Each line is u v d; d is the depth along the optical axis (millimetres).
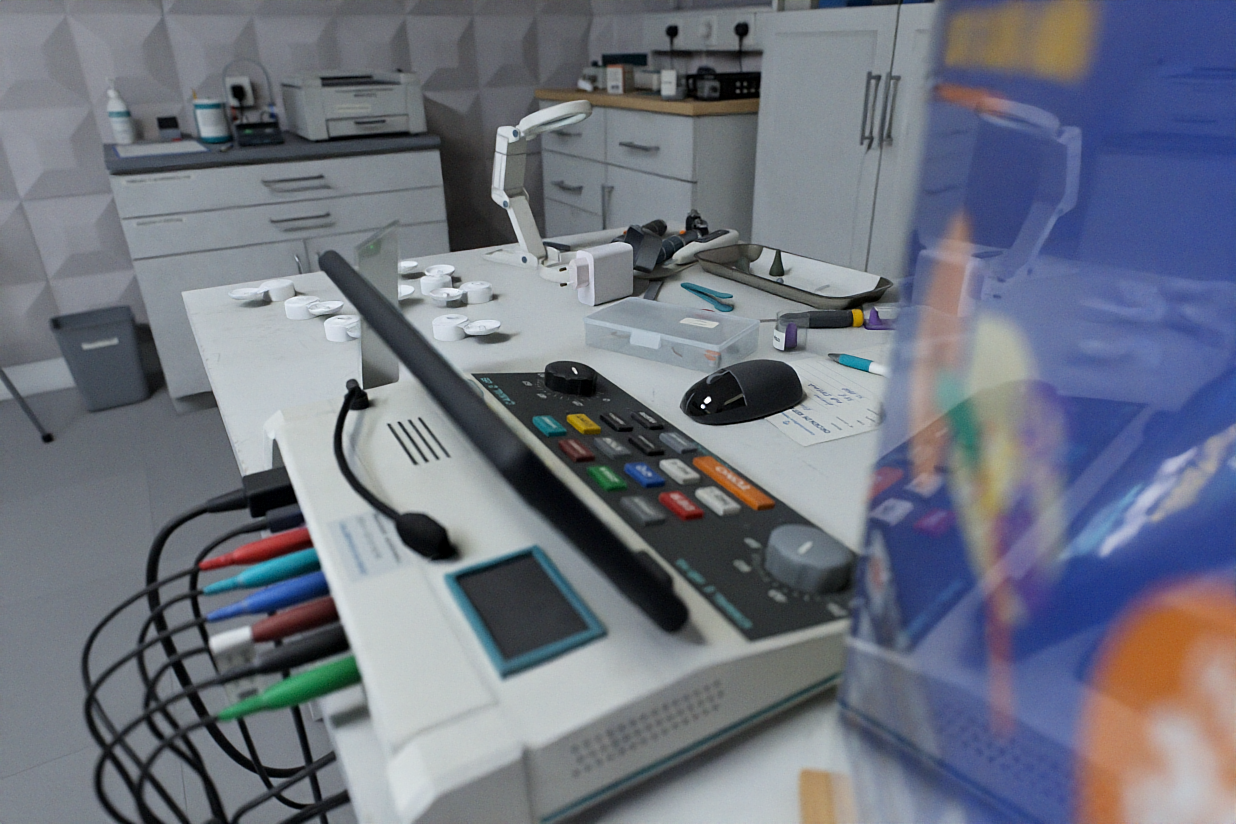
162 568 1691
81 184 2402
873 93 1643
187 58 2424
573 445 489
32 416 2208
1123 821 90
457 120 2899
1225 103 80
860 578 260
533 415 540
